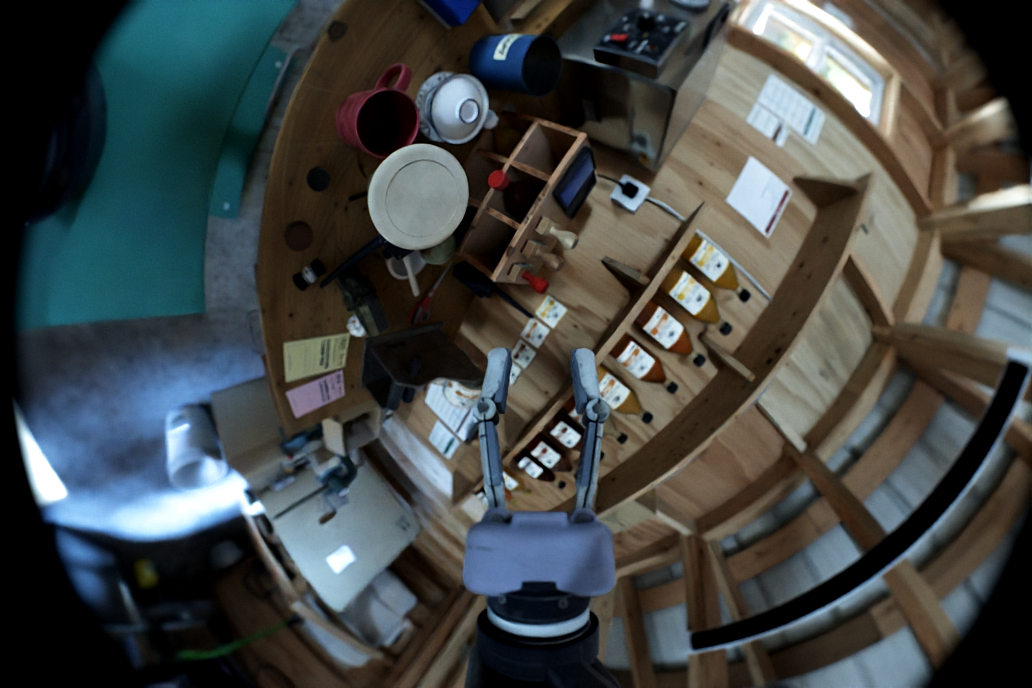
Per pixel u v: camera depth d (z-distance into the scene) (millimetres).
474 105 218
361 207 260
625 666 416
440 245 345
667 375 590
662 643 426
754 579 374
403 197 159
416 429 1103
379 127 191
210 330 388
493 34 174
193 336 310
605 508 550
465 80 186
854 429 325
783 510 466
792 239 364
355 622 712
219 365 464
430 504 1499
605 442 701
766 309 433
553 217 399
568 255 637
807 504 385
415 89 185
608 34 166
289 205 161
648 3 130
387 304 445
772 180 349
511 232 496
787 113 285
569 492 799
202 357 368
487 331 789
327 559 580
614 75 221
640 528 817
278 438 630
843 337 367
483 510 1211
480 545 54
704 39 122
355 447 703
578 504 75
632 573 847
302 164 144
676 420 577
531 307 711
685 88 196
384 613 956
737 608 297
